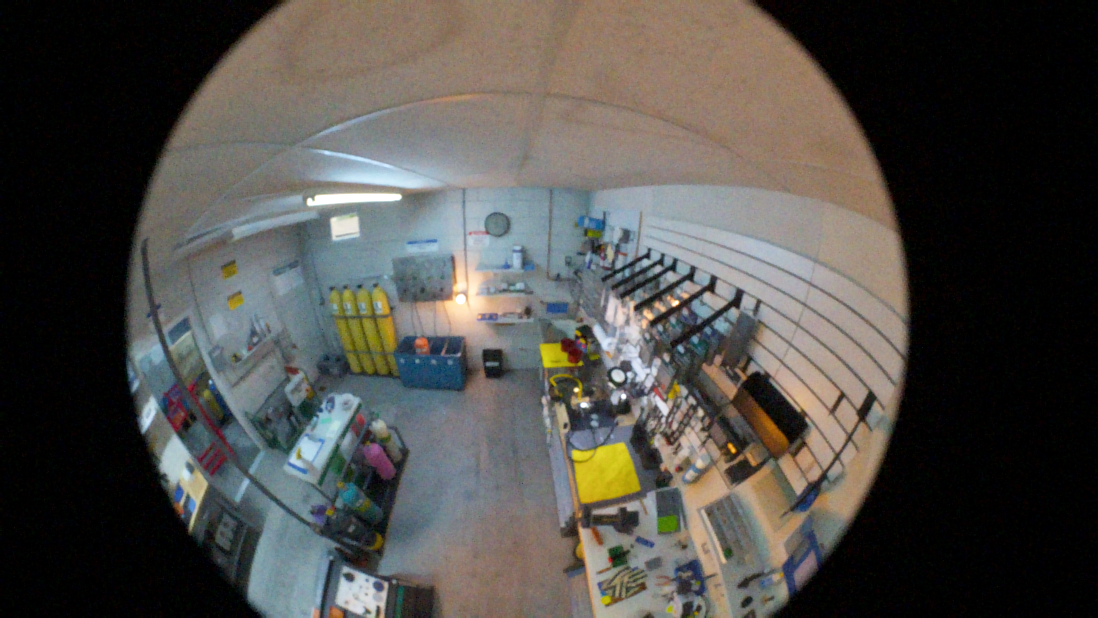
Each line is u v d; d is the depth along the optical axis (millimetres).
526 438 2543
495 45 176
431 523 1547
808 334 379
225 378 1226
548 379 2166
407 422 2645
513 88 313
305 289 2890
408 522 1510
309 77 120
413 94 291
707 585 372
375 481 1802
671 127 371
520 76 268
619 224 1919
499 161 1054
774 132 162
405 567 1089
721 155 416
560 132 574
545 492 1919
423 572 1086
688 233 1057
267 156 280
